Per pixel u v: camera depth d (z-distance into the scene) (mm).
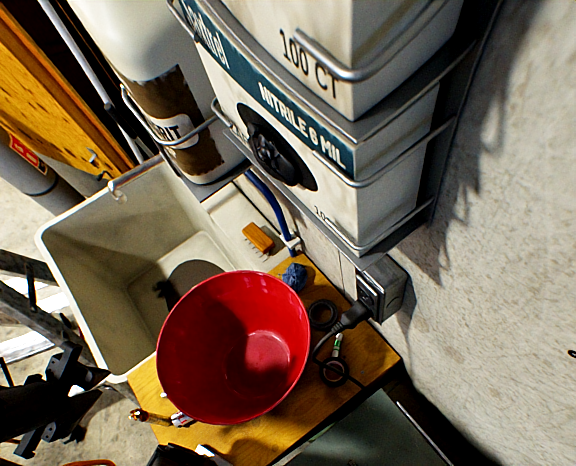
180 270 1316
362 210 264
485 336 373
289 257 817
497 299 315
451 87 219
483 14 193
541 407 373
